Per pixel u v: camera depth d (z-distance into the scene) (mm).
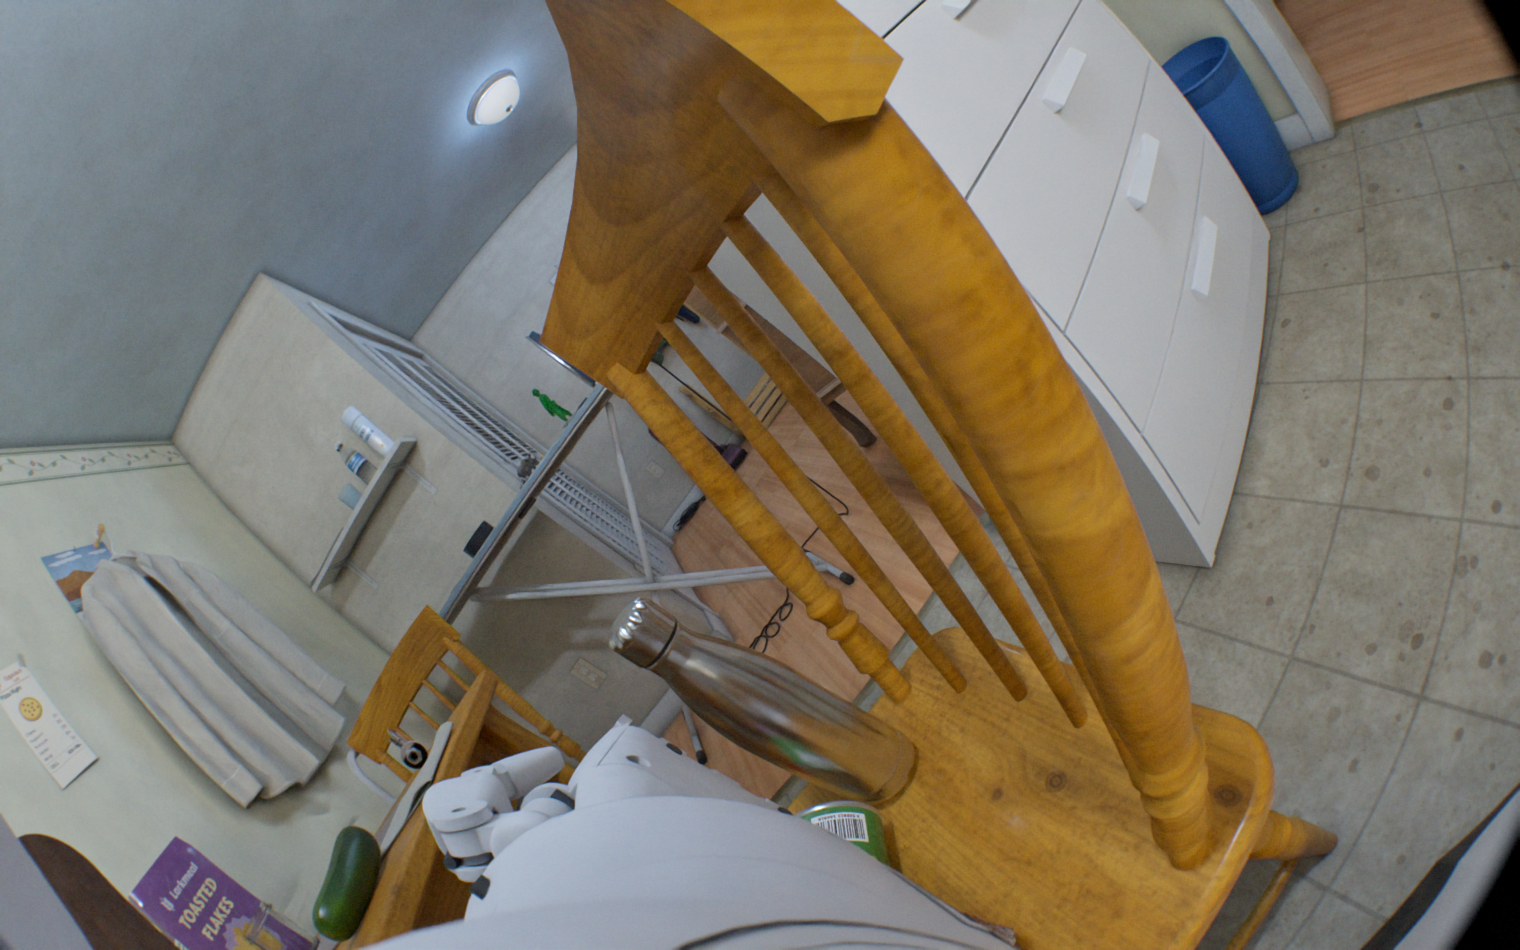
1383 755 224
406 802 477
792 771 382
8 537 522
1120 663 122
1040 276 552
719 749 1573
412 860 309
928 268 99
